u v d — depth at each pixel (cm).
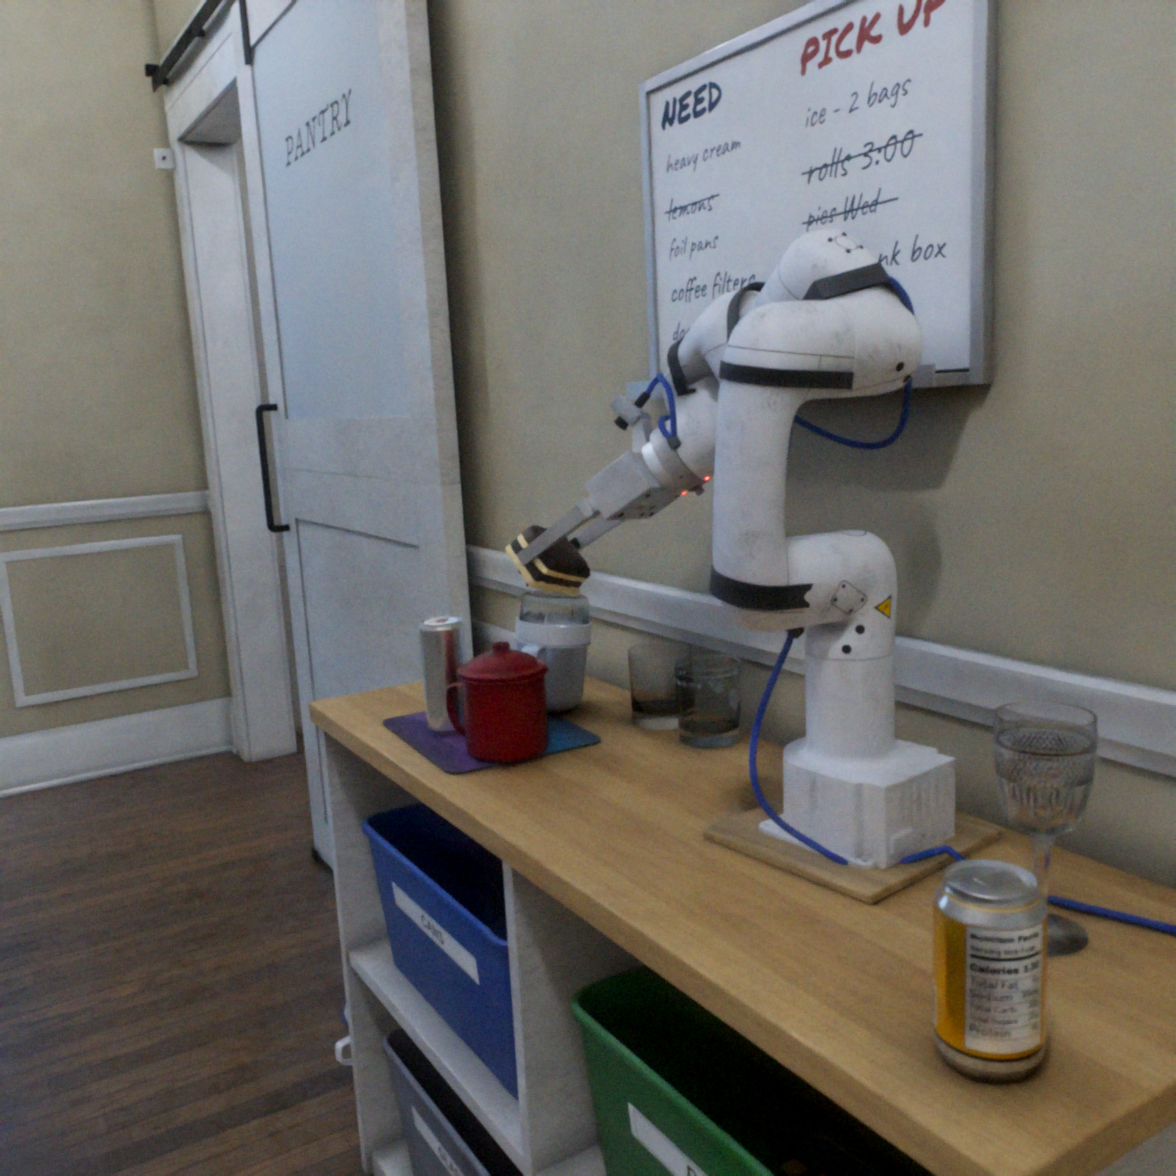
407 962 154.1
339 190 216.8
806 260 93.8
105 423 360.6
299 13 222.4
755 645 133.6
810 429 112.1
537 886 112.0
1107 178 89.0
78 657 365.2
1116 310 89.8
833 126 111.8
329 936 251.3
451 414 192.0
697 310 134.6
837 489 119.9
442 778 125.5
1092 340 92.0
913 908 89.1
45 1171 177.5
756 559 89.8
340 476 237.3
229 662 378.5
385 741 140.3
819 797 97.6
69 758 366.0
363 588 236.2
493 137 174.4
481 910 169.7
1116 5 86.4
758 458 87.4
